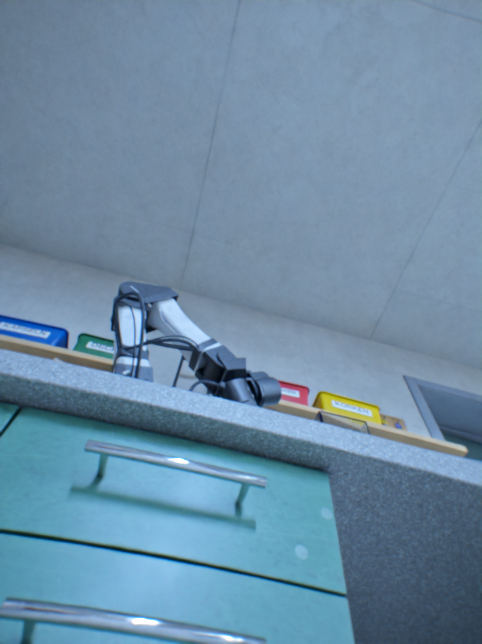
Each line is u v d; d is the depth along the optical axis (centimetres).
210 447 54.1
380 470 56.2
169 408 52.4
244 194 182.3
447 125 167.9
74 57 161.0
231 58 159.1
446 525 60.6
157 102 166.7
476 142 170.6
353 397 170.6
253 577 43.1
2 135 174.8
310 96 164.1
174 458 45.9
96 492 45.2
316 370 179.4
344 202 182.7
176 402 53.4
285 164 176.0
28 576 37.8
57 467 46.5
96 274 196.6
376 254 193.6
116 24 155.8
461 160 173.8
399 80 161.1
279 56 158.4
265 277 200.7
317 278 200.2
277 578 43.1
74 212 188.6
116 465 48.4
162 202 185.1
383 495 58.4
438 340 214.6
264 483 46.6
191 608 38.8
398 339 215.0
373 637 74.2
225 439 54.5
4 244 196.9
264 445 54.8
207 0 151.6
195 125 170.0
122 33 156.9
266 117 167.9
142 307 71.6
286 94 164.0
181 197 183.8
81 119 170.7
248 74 161.3
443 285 200.1
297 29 154.5
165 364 155.7
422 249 191.9
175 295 95.8
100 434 51.3
